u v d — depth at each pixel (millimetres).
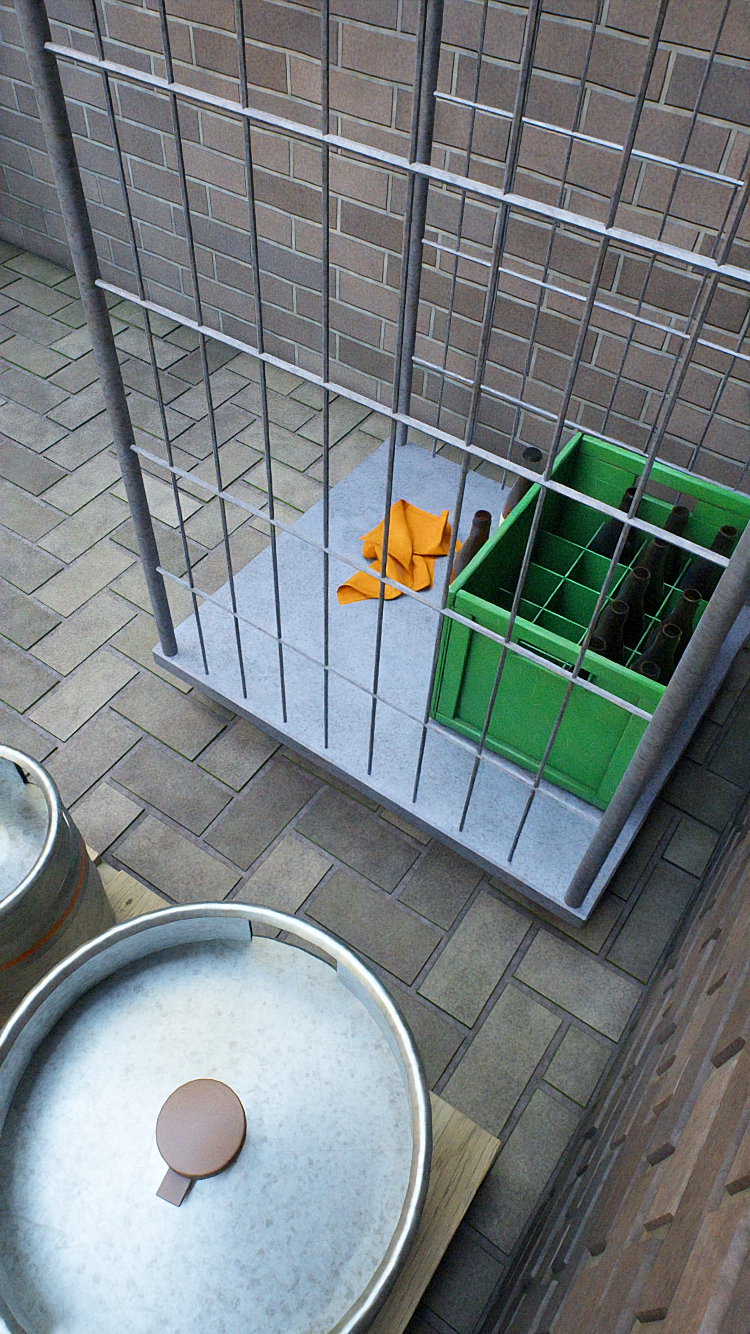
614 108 1455
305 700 1421
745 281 577
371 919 1384
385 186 1791
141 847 1448
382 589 1022
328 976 854
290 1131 753
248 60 1790
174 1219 710
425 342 1982
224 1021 810
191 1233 705
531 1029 1289
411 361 1677
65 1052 800
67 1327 679
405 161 664
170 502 1961
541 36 1450
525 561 857
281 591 1566
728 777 1563
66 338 2343
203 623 1515
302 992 838
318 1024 818
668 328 1347
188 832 1471
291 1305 689
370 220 1863
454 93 1591
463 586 1184
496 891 1422
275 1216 716
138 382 2232
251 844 1459
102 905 1111
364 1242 718
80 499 1959
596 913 1400
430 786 1330
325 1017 823
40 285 2509
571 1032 1287
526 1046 1274
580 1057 1266
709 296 598
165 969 849
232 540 1893
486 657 1233
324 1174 739
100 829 1465
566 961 1352
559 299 1728
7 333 2350
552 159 1565
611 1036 1286
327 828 1480
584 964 1349
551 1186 1168
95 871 1111
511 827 1291
